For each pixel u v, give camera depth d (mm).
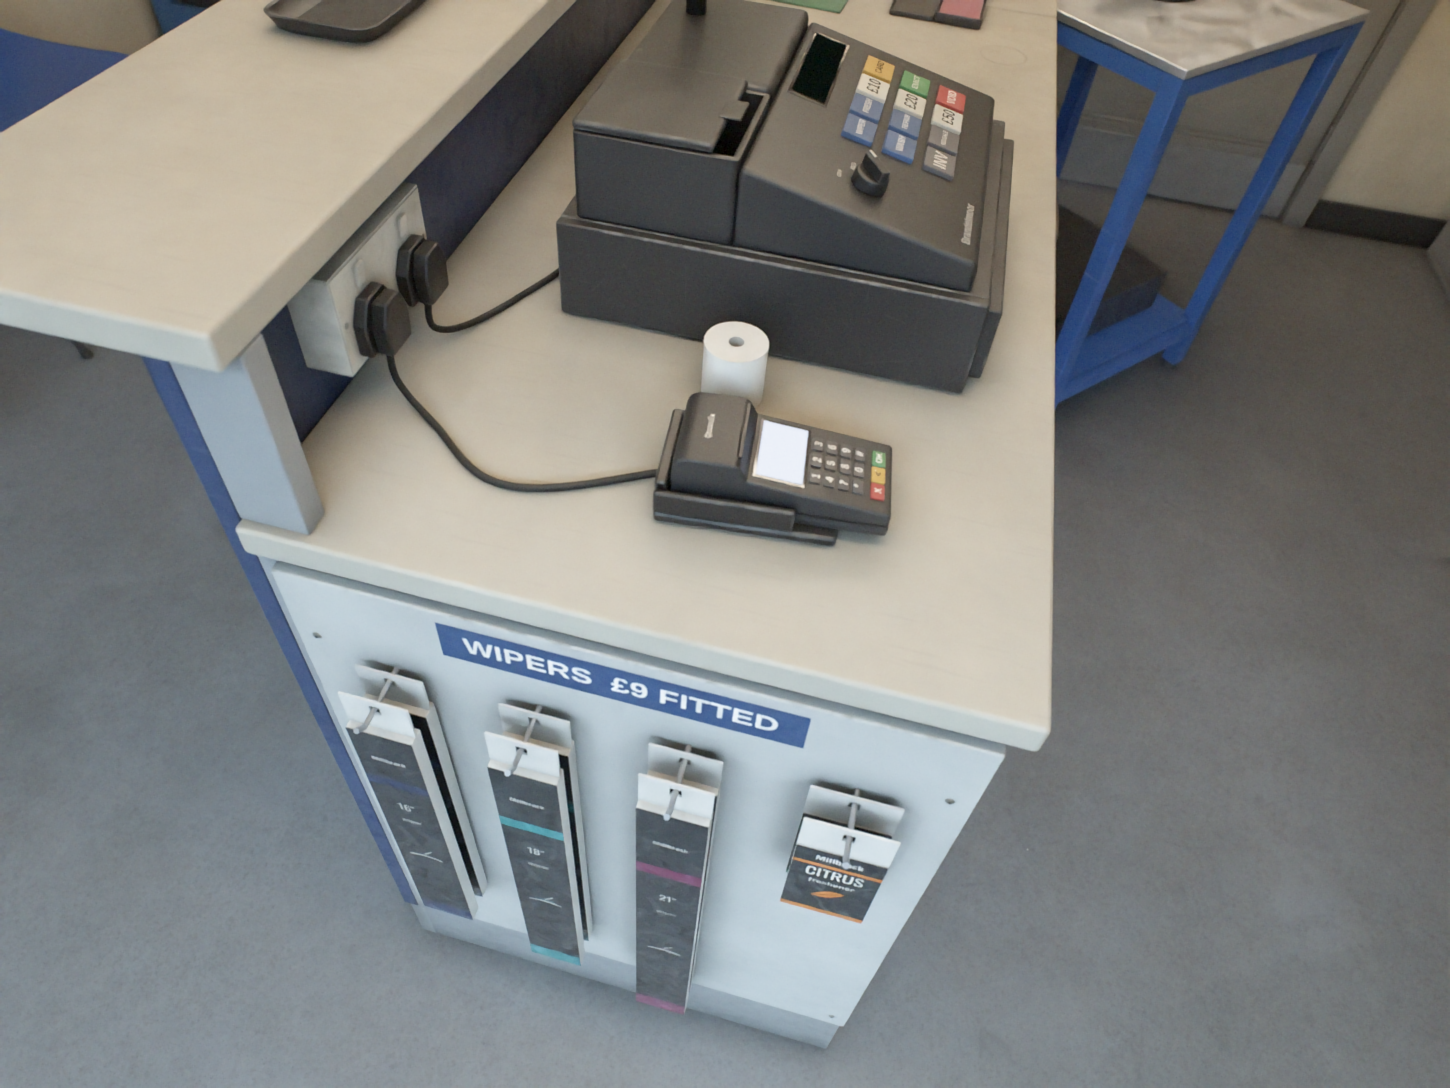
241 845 1466
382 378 843
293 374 754
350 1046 1293
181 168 679
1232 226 2111
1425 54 2531
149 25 2802
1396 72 2575
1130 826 1570
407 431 800
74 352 2207
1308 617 1886
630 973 1299
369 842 1481
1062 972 1409
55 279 585
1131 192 1719
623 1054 1305
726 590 707
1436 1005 1410
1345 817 1602
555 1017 1331
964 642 688
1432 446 2256
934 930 1440
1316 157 2763
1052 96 1312
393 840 1121
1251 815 1595
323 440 788
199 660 1680
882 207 797
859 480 735
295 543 715
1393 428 2292
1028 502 786
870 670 668
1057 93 2839
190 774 1538
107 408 2089
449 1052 1295
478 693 804
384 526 730
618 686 737
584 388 848
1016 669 675
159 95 750
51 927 1373
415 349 872
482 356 870
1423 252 2850
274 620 830
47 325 587
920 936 1433
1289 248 2823
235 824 1488
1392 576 1972
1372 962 1445
